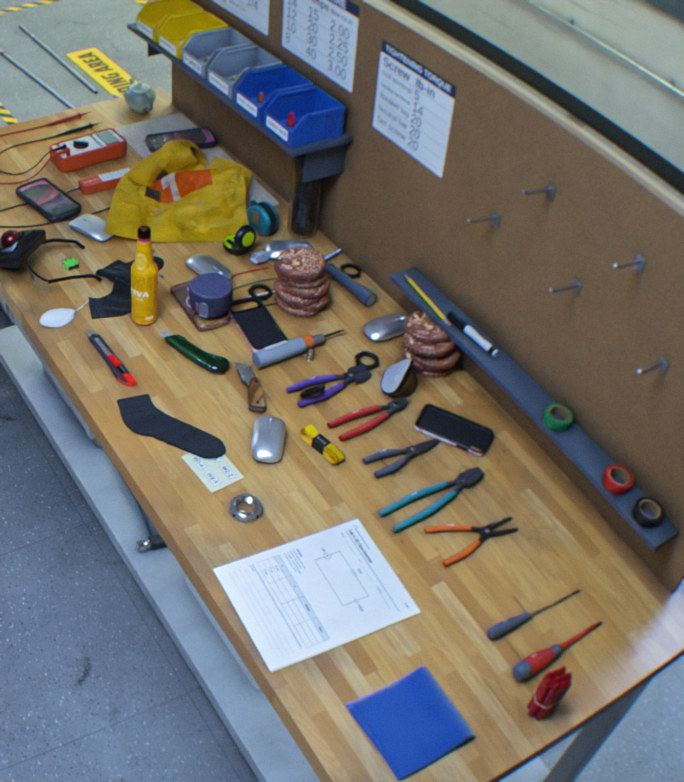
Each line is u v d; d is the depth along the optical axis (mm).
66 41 5184
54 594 2780
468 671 1513
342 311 2131
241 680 2303
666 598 1555
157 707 2515
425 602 1612
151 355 2073
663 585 1574
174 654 2620
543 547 1663
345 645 1572
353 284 2150
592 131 4371
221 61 2241
